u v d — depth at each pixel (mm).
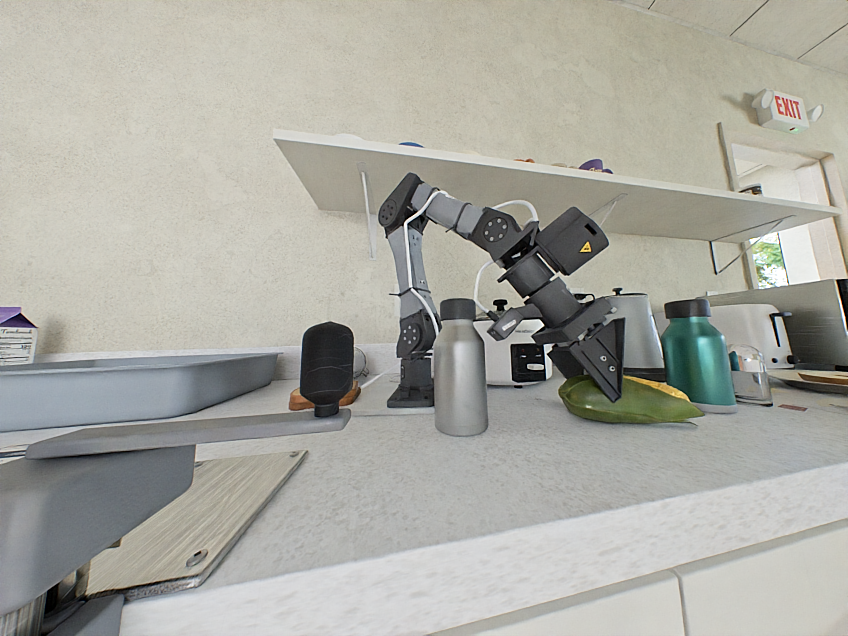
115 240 640
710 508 157
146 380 332
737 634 171
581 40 1083
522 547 131
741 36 1295
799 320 644
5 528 69
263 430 105
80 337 600
